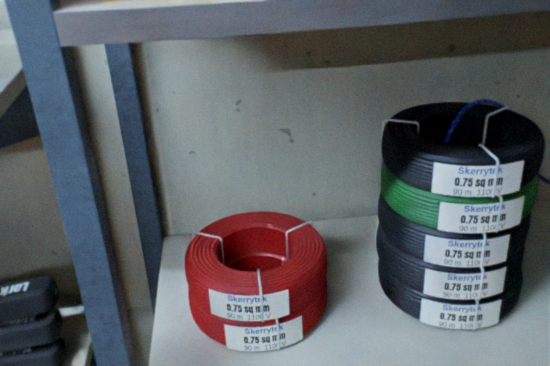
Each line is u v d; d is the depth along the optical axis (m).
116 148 0.725
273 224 0.658
